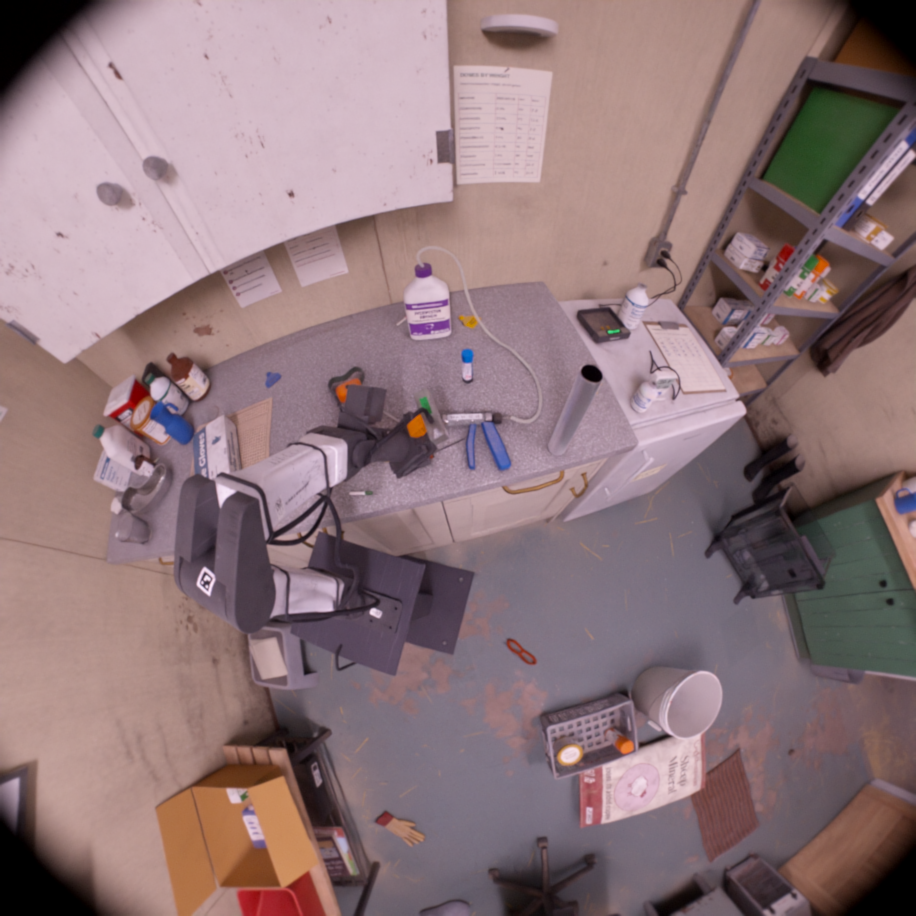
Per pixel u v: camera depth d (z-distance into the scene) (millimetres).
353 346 823
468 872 711
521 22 229
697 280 976
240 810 531
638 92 377
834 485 1099
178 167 201
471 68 332
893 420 712
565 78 360
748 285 744
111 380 641
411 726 1107
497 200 660
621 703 1005
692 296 1108
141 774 351
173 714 550
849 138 260
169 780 409
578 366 790
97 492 561
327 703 1131
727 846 630
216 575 192
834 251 768
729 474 1630
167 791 384
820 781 684
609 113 434
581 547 1482
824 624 899
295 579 318
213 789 503
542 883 623
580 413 533
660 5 211
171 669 636
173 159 189
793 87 282
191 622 836
